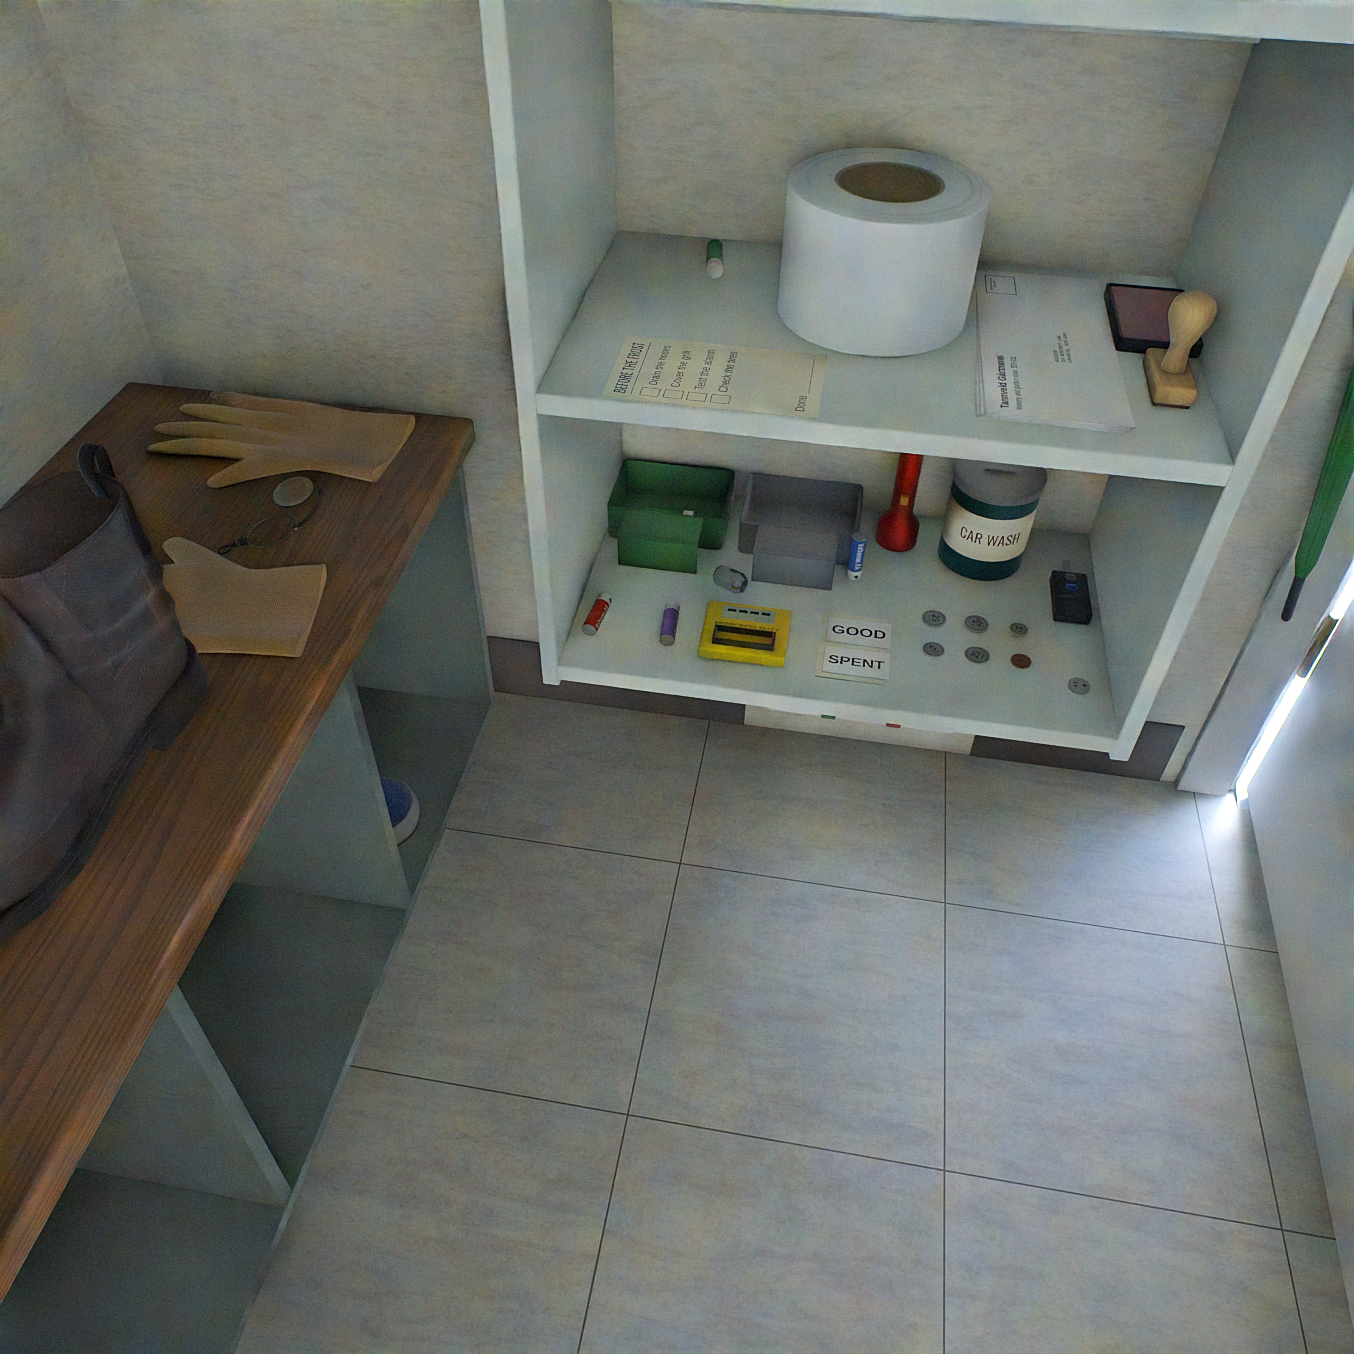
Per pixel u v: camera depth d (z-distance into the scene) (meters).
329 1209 1.036
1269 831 1.300
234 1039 1.083
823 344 0.892
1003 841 1.349
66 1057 0.651
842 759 1.439
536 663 1.465
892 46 0.909
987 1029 1.174
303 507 1.035
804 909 1.276
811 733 1.470
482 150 1.023
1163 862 1.330
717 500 1.218
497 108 0.706
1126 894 1.297
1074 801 1.395
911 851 1.336
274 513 1.028
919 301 0.855
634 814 1.370
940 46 0.903
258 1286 0.936
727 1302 0.985
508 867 1.311
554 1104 1.110
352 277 1.133
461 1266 1.002
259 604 0.932
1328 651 1.218
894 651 1.055
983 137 0.944
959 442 0.807
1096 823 1.370
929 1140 1.089
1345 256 0.681
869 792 1.400
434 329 1.157
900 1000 1.196
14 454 1.045
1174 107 0.905
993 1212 1.042
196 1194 0.979
